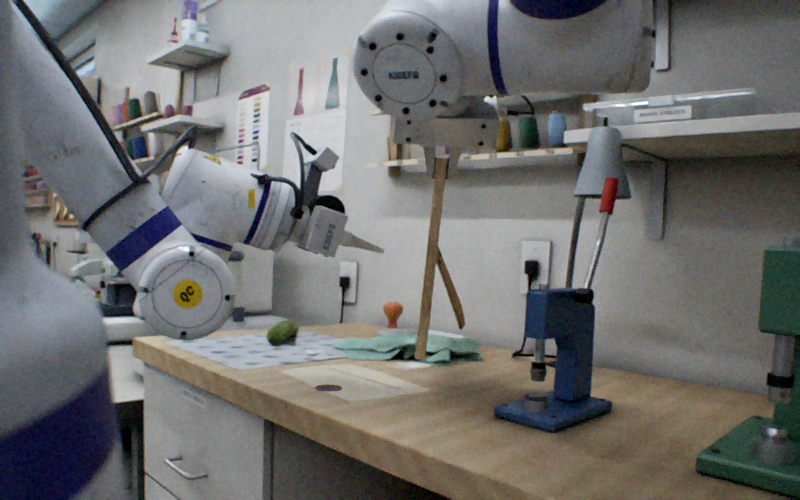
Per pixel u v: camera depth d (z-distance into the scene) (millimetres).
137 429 1290
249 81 2112
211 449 1001
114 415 179
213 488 999
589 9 425
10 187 152
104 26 3279
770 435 555
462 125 707
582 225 1207
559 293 752
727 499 515
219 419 979
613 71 459
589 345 818
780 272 540
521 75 487
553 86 491
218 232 763
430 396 868
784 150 893
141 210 614
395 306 1398
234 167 779
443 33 475
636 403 864
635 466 601
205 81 2353
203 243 757
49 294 157
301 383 906
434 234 794
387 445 668
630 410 824
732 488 541
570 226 1226
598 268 1182
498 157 1246
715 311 1018
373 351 1186
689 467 598
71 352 146
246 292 1758
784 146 862
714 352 1018
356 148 1697
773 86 946
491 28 473
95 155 594
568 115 1228
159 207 632
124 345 1813
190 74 2452
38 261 171
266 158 2021
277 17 1993
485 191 1380
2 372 124
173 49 2166
